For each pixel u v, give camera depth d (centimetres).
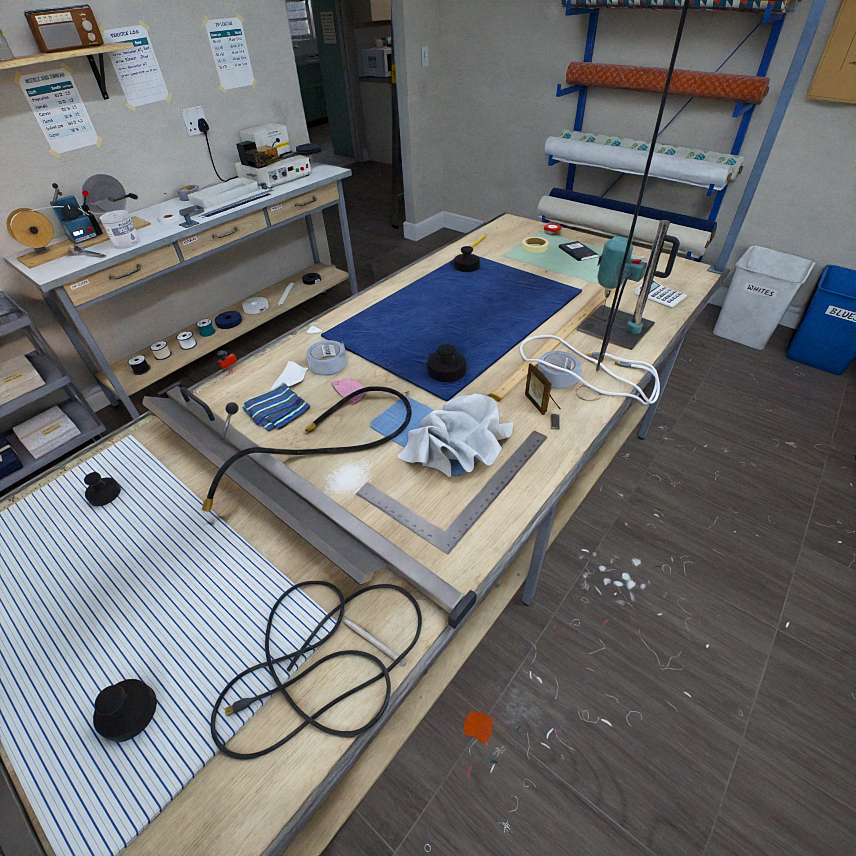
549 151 304.5
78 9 180.1
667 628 167.1
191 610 85.1
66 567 92.1
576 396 124.8
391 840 127.6
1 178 192.6
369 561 85.9
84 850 60.6
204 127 243.2
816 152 246.6
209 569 91.0
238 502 103.3
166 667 77.9
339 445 114.8
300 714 71.9
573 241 194.8
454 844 126.6
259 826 62.9
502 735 145.3
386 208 476.7
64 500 104.4
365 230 437.0
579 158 295.6
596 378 129.9
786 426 237.1
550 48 299.8
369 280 364.9
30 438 221.3
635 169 279.2
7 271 207.8
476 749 142.9
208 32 227.9
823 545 187.9
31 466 213.3
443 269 178.5
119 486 106.2
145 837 62.1
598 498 209.3
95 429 229.7
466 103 356.8
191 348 261.0
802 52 126.0
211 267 283.2
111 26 198.4
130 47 192.1
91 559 93.3
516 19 302.3
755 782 133.2
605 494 210.8
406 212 405.7
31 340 221.3
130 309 257.1
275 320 327.4
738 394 255.9
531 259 183.7
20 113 188.3
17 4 173.1
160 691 75.2
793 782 132.6
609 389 126.4
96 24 186.1
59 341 236.4
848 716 143.8
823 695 148.7
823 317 252.5
